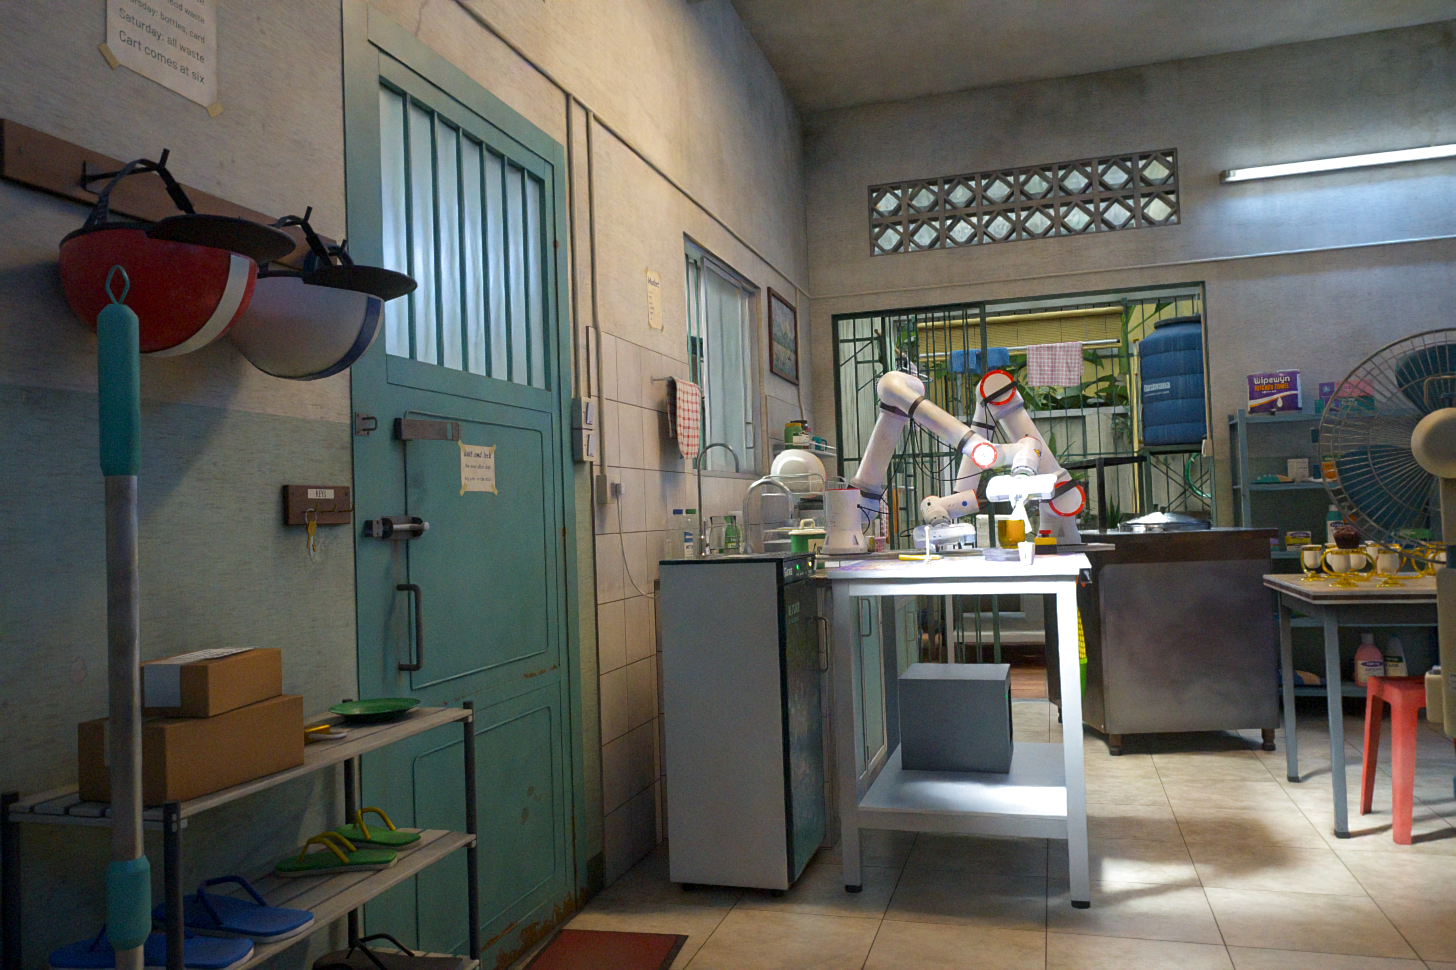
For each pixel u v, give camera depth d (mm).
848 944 2575
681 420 3591
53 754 1396
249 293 1437
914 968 2428
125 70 1555
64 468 1430
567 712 2858
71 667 1427
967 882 2972
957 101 5823
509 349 2646
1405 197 5187
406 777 2151
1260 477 5179
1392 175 5206
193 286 1357
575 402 2954
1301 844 3194
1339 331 5259
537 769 2687
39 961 1365
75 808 1275
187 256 1346
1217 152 5437
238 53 1778
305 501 1870
